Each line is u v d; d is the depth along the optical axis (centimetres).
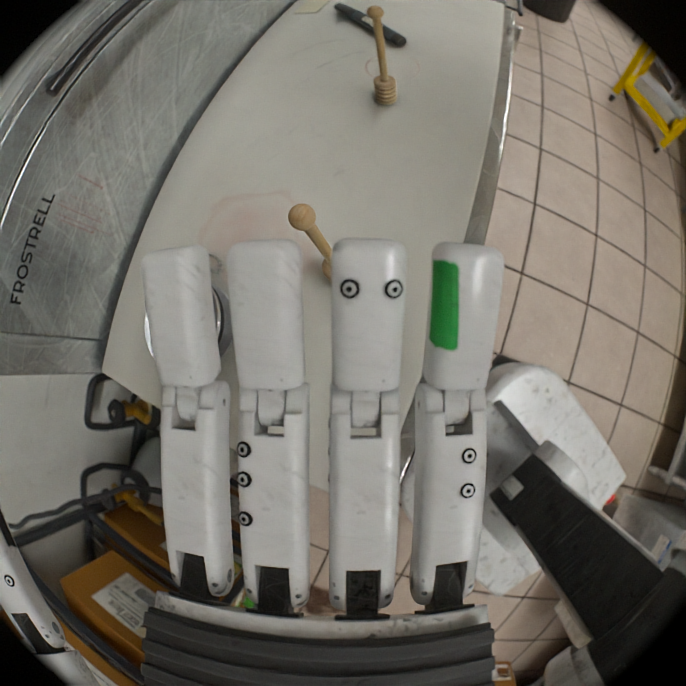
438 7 23.0
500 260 5.5
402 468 23.8
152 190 27.2
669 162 84.5
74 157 16.5
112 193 22.4
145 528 64.7
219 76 26.5
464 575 5.9
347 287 5.7
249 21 23.9
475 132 22.3
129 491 57.1
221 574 6.0
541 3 82.9
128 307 27.4
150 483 61.6
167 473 6.3
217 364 7.1
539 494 42.6
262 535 6.1
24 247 15.4
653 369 90.1
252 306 5.8
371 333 6.0
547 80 99.2
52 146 13.8
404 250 5.6
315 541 112.2
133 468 62.7
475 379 6.3
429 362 6.6
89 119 15.7
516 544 43.9
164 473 6.3
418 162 23.1
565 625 65.5
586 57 92.3
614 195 94.5
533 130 101.6
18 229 14.2
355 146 24.1
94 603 34.5
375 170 23.7
